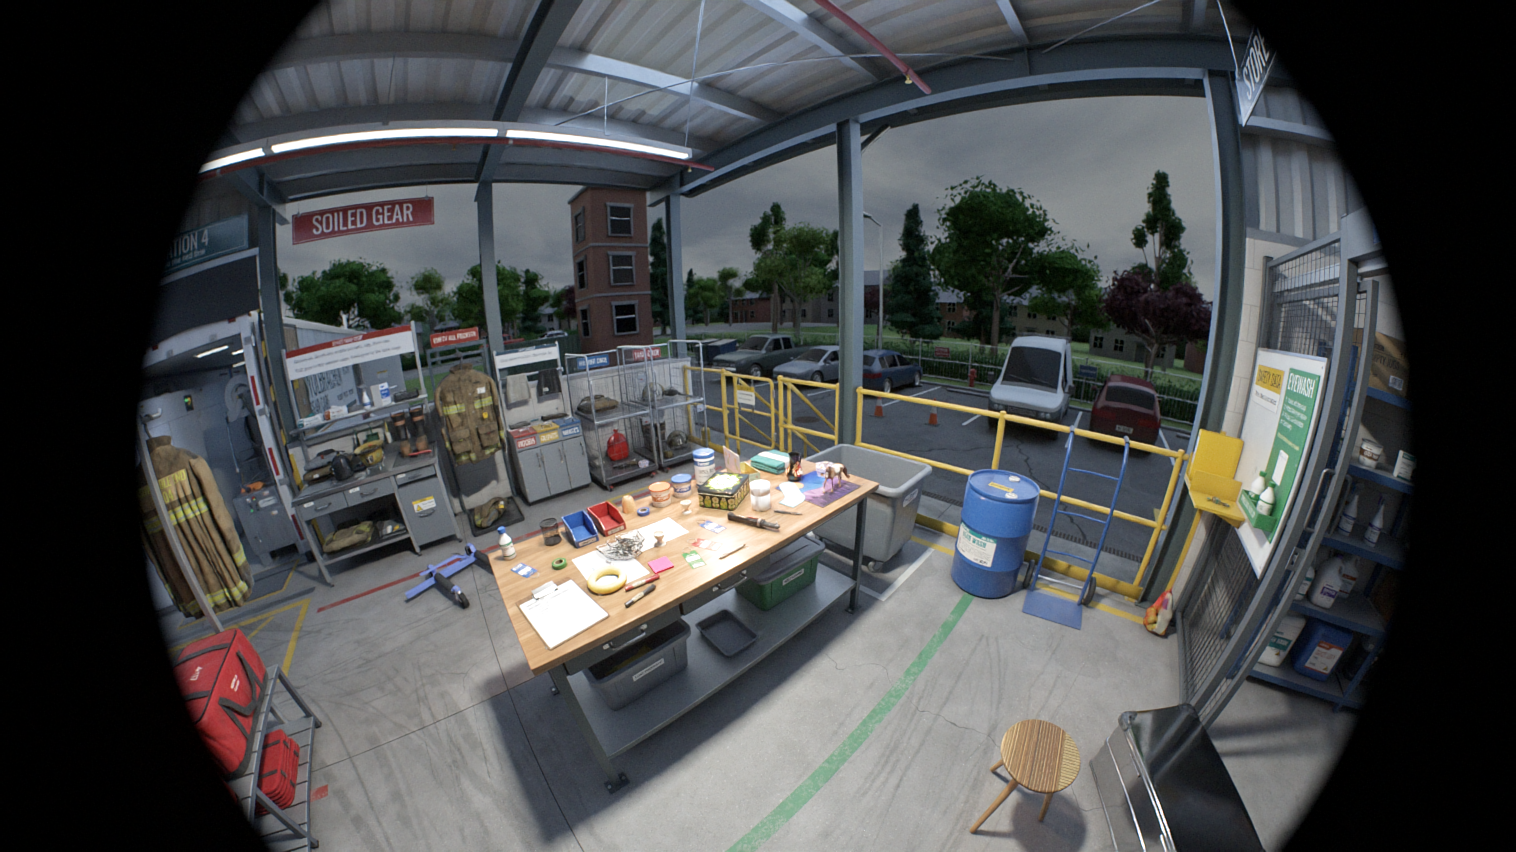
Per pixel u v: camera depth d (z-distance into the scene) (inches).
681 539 64.55
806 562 84.55
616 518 69.90
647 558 59.20
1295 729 31.38
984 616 87.68
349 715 49.25
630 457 187.09
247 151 27.15
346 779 36.66
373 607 82.16
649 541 63.86
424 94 70.19
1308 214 32.83
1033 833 38.97
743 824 46.74
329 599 80.45
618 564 57.45
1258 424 45.95
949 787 49.74
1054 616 83.34
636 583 52.22
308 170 68.11
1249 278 46.77
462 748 51.74
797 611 81.84
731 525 68.82
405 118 70.42
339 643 66.32
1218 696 48.24
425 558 109.01
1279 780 25.44
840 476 81.64
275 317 74.39
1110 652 69.04
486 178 116.23
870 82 104.65
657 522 69.93
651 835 44.01
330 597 81.38
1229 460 54.77
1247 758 33.30
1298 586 27.11
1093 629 76.82
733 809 49.12
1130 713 42.61
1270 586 32.26
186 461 25.63
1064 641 75.42
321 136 39.67
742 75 100.55
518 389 146.77
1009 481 94.66
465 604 87.74
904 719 63.87
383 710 53.66
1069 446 79.97
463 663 71.29
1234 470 54.18
